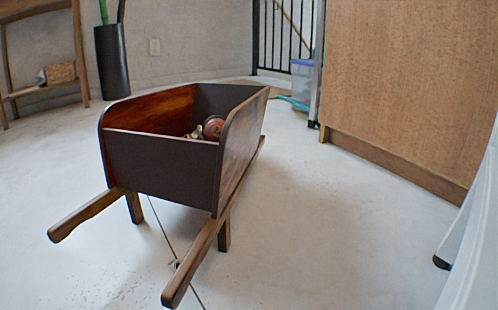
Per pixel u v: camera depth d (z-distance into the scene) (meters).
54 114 1.139
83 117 1.048
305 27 2.231
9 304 0.195
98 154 0.680
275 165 0.627
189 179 0.304
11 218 0.374
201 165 0.289
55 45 1.151
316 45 0.741
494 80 0.273
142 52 1.516
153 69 1.611
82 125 0.937
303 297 0.288
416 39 0.398
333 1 0.542
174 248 0.371
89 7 1.181
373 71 0.515
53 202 0.450
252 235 0.403
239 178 0.393
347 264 0.334
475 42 0.286
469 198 0.242
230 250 0.371
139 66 1.544
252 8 1.801
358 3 0.485
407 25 0.403
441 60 0.365
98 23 1.262
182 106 0.532
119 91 1.336
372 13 0.464
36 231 0.359
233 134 0.296
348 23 0.530
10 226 0.352
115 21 1.322
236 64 1.979
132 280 0.304
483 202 0.127
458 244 0.260
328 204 0.476
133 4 1.338
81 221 0.289
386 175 0.571
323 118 0.697
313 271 0.328
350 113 0.608
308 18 2.206
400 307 0.247
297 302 0.281
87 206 0.302
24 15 0.859
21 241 0.325
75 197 0.476
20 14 0.802
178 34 1.606
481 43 0.275
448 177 0.406
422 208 0.439
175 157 0.297
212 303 0.282
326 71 0.639
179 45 1.646
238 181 0.390
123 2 1.193
